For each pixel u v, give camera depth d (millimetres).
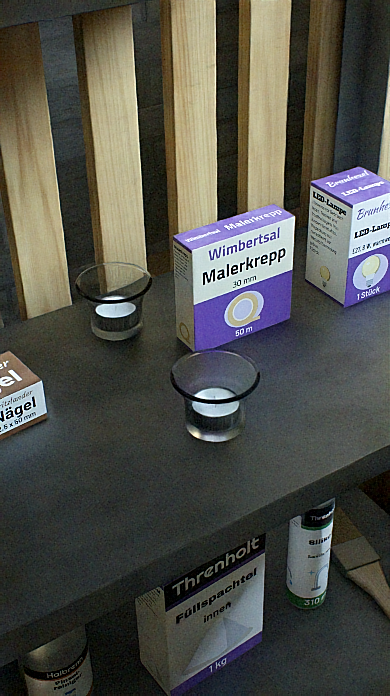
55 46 1755
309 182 1006
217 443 718
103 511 659
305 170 1005
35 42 750
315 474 686
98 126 821
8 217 825
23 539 638
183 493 673
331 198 836
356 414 744
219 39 1945
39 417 742
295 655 1020
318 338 836
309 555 1013
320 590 1054
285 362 806
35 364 812
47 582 606
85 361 814
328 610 1070
